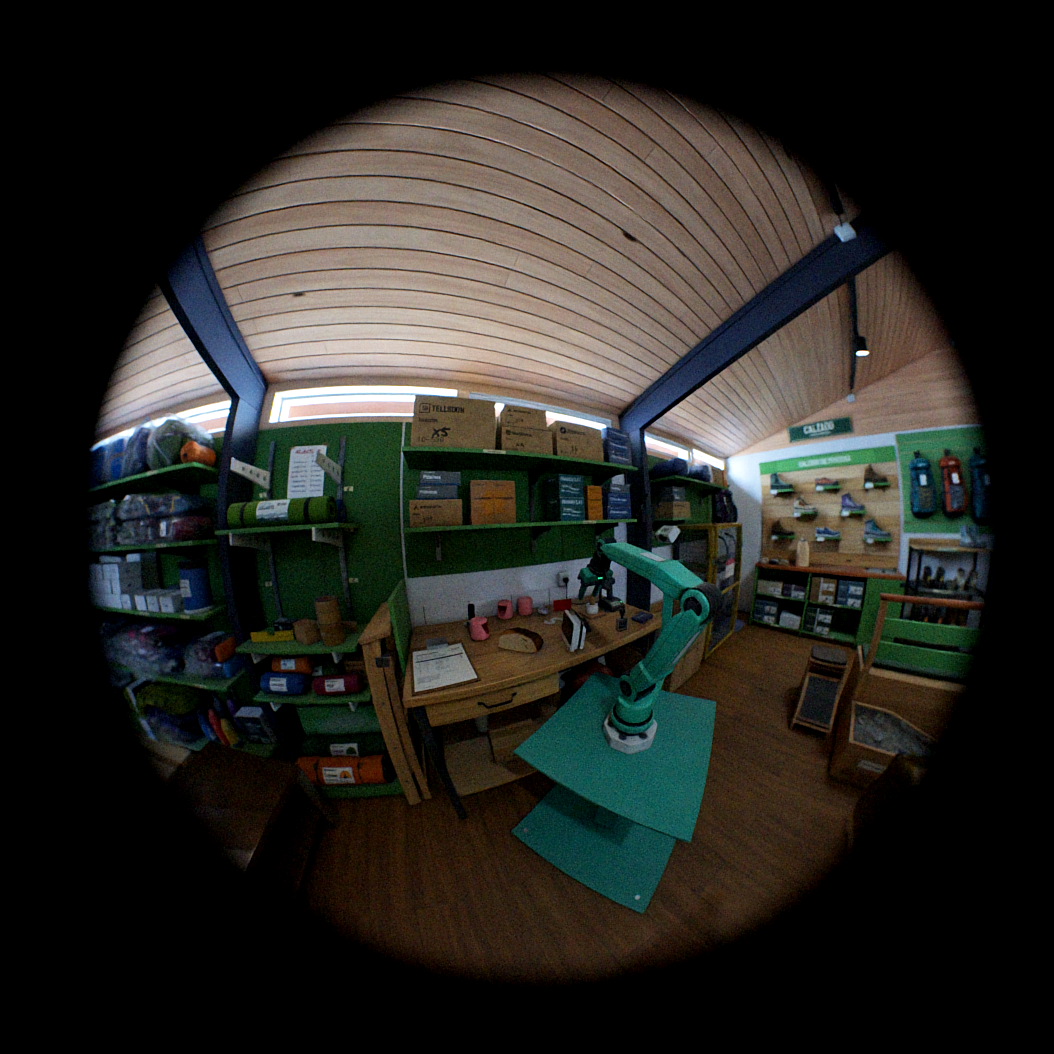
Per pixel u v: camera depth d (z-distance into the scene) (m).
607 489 1.304
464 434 0.894
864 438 0.989
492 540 1.246
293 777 0.325
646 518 1.525
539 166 0.221
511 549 1.295
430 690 0.582
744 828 0.323
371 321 0.641
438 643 0.861
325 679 0.649
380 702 0.620
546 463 1.133
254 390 0.547
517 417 1.005
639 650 1.218
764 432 1.950
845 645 1.060
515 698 0.713
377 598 0.974
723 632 1.821
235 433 0.491
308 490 0.808
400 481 1.034
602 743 0.543
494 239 0.463
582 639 0.829
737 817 0.390
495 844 0.484
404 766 0.627
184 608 0.302
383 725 0.614
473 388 1.176
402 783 0.610
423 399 0.811
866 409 0.889
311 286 0.374
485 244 0.476
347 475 0.901
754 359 0.996
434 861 0.358
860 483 1.105
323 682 0.634
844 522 1.307
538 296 0.728
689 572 0.451
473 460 1.019
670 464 1.588
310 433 0.792
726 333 0.798
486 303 0.726
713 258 0.468
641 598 1.582
